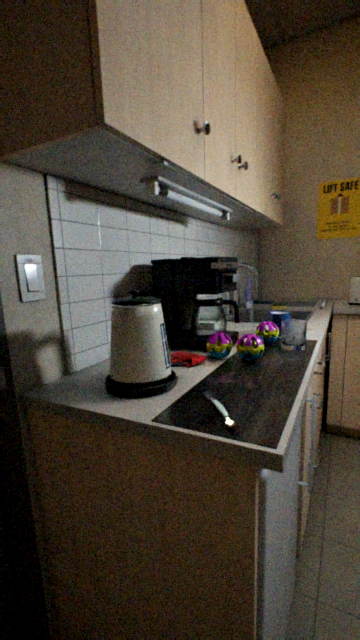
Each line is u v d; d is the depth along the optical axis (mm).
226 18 1012
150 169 808
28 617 858
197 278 1069
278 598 801
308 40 2310
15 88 628
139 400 714
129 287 1135
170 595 683
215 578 616
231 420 600
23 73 611
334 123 2330
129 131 611
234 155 1154
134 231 1151
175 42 743
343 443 2158
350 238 2417
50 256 842
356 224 2380
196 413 635
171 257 1404
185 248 1519
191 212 1445
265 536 595
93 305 985
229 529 579
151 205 1239
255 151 1396
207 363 972
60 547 847
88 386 815
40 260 808
